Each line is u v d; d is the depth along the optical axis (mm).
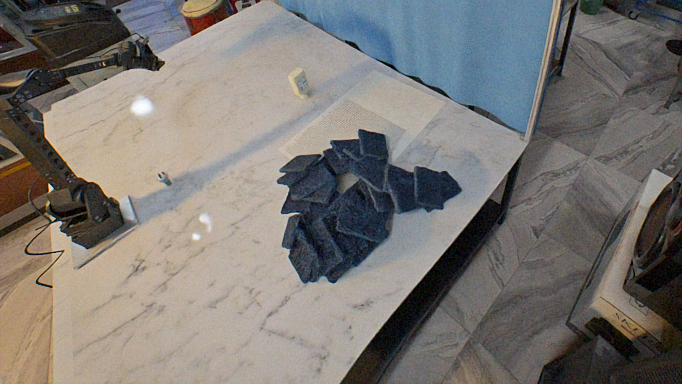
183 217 966
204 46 1788
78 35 1642
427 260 881
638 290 883
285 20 1985
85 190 858
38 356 1212
